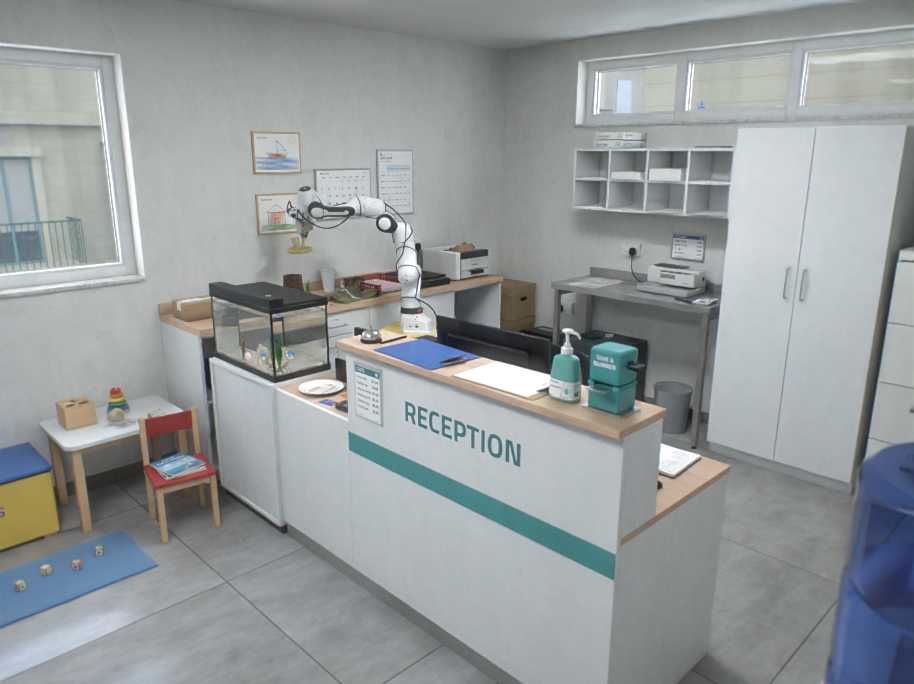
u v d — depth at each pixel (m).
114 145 3.687
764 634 2.671
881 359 3.504
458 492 2.372
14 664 2.511
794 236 3.686
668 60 4.600
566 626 2.124
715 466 2.391
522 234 5.607
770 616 2.775
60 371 3.603
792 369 3.815
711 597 2.500
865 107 3.847
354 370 2.692
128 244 3.829
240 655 2.557
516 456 2.148
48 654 2.561
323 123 4.413
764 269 3.828
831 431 3.727
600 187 5.002
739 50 4.269
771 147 3.689
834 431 3.716
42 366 3.540
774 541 3.310
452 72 5.080
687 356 4.760
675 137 4.544
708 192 4.425
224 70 3.911
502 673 2.398
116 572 3.047
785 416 3.888
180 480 3.259
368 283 4.484
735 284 3.958
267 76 4.094
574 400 2.006
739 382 4.044
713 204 4.432
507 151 5.566
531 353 2.441
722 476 2.366
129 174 3.712
